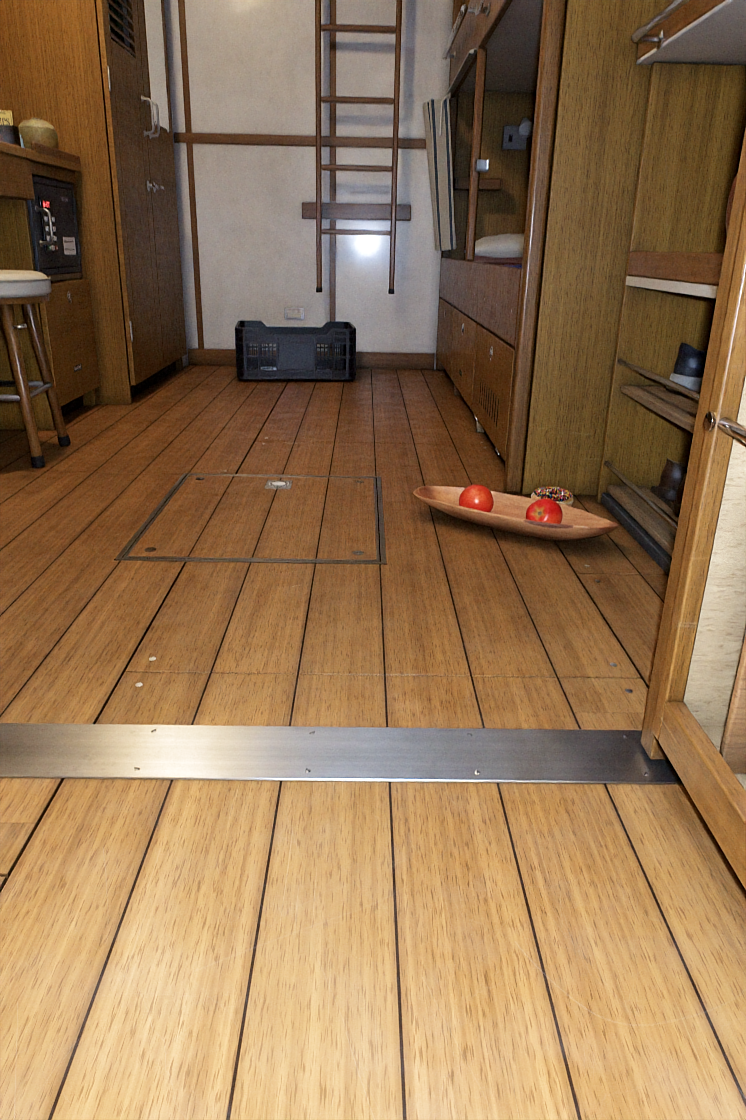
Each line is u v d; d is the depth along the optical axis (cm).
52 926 66.4
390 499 180.6
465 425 257.7
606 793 84.4
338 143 337.3
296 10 319.8
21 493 178.8
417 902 69.8
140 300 280.7
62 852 74.5
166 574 137.2
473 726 95.7
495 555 149.1
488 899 70.3
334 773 86.1
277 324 365.3
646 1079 55.2
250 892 70.4
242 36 322.9
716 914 69.2
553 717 97.9
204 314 363.2
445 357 327.1
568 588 135.3
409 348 370.1
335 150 338.6
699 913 69.2
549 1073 55.5
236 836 77.0
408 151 339.4
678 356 160.6
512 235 316.5
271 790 83.6
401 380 341.3
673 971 63.6
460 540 156.3
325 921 67.6
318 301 361.8
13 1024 58.0
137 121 273.3
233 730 93.3
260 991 61.1
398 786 84.7
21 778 84.5
